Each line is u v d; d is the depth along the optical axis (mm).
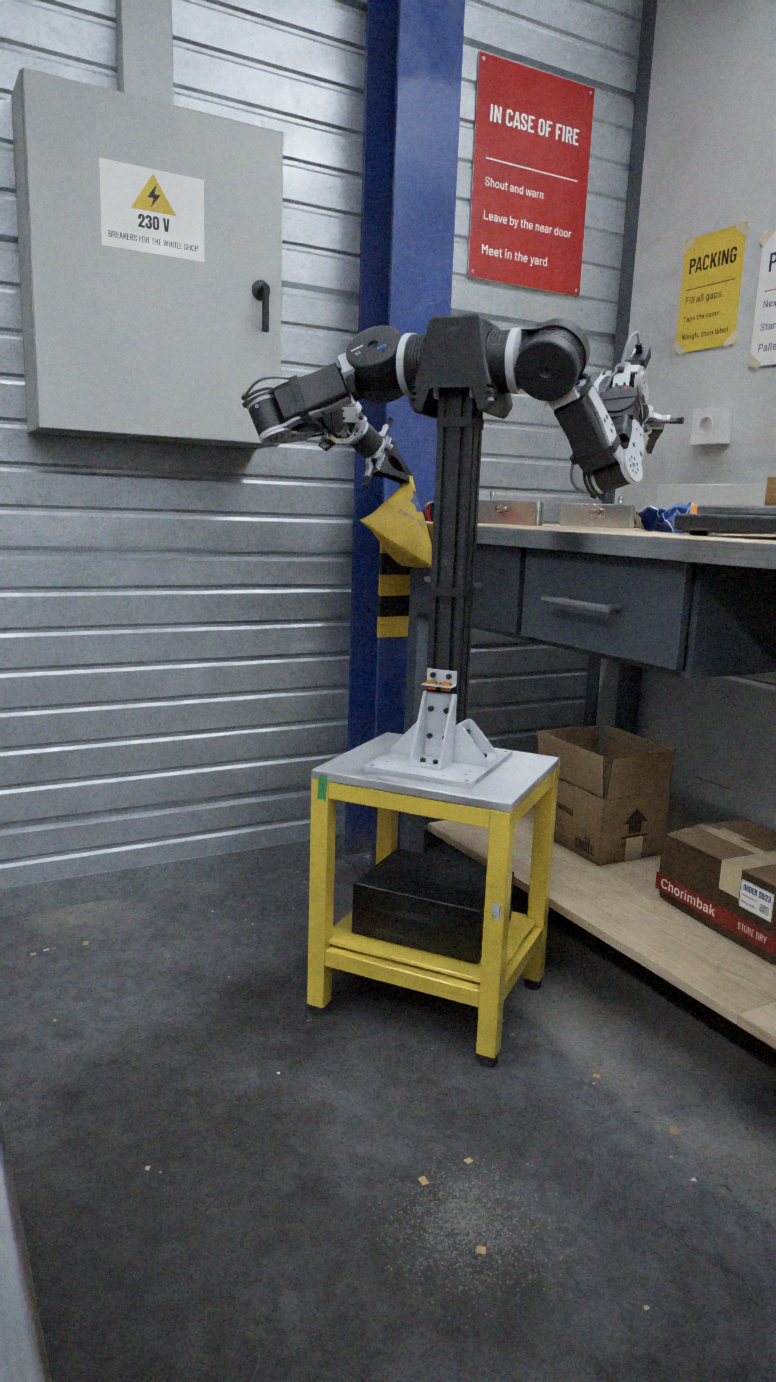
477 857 2005
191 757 2154
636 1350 1026
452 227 2041
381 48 2036
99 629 1998
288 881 2257
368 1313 1060
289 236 2029
